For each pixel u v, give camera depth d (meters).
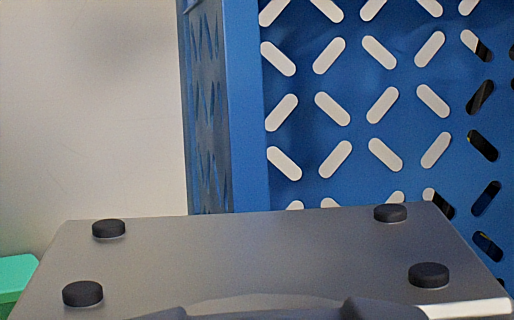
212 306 0.103
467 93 0.313
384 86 0.310
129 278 0.124
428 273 0.114
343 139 0.306
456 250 0.126
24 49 0.493
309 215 0.148
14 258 0.531
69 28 0.506
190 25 0.272
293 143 0.304
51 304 0.115
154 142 0.572
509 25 0.317
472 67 0.314
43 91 0.509
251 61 0.185
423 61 0.712
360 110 0.308
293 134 0.305
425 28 0.313
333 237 0.136
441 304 0.107
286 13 0.308
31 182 0.525
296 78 0.306
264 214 0.151
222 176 0.209
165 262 0.130
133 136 0.560
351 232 0.138
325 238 0.136
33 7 0.488
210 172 0.236
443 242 0.130
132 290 0.119
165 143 0.577
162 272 0.126
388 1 0.312
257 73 0.185
